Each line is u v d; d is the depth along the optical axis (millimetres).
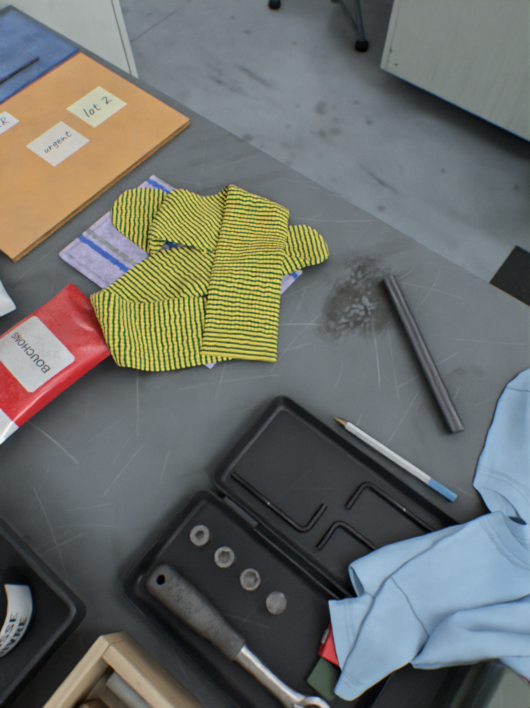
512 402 555
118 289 614
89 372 578
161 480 525
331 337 598
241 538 498
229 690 436
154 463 533
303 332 601
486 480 522
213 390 569
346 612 441
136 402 562
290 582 481
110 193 693
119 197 680
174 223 641
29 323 563
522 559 458
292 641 460
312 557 489
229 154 725
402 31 1773
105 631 466
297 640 460
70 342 552
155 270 629
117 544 498
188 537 498
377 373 578
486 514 511
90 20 1021
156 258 637
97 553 495
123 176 706
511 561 464
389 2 2311
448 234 1740
